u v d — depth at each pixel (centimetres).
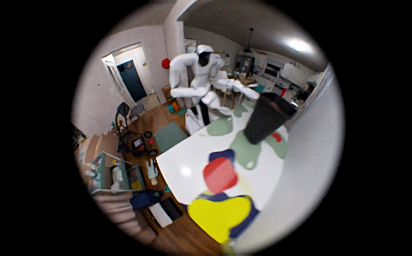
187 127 115.8
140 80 210.9
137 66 161.9
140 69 180.0
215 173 39.7
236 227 14.0
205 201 27.5
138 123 156.6
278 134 58.4
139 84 218.6
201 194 30.5
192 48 363.6
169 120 165.2
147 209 39.0
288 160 34.0
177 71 42.1
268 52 179.6
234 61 297.2
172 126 151.7
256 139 45.4
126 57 102.2
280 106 41.5
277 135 57.6
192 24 78.1
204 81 64.8
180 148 50.5
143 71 195.9
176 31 52.9
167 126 150.7
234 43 206.6
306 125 30.2
